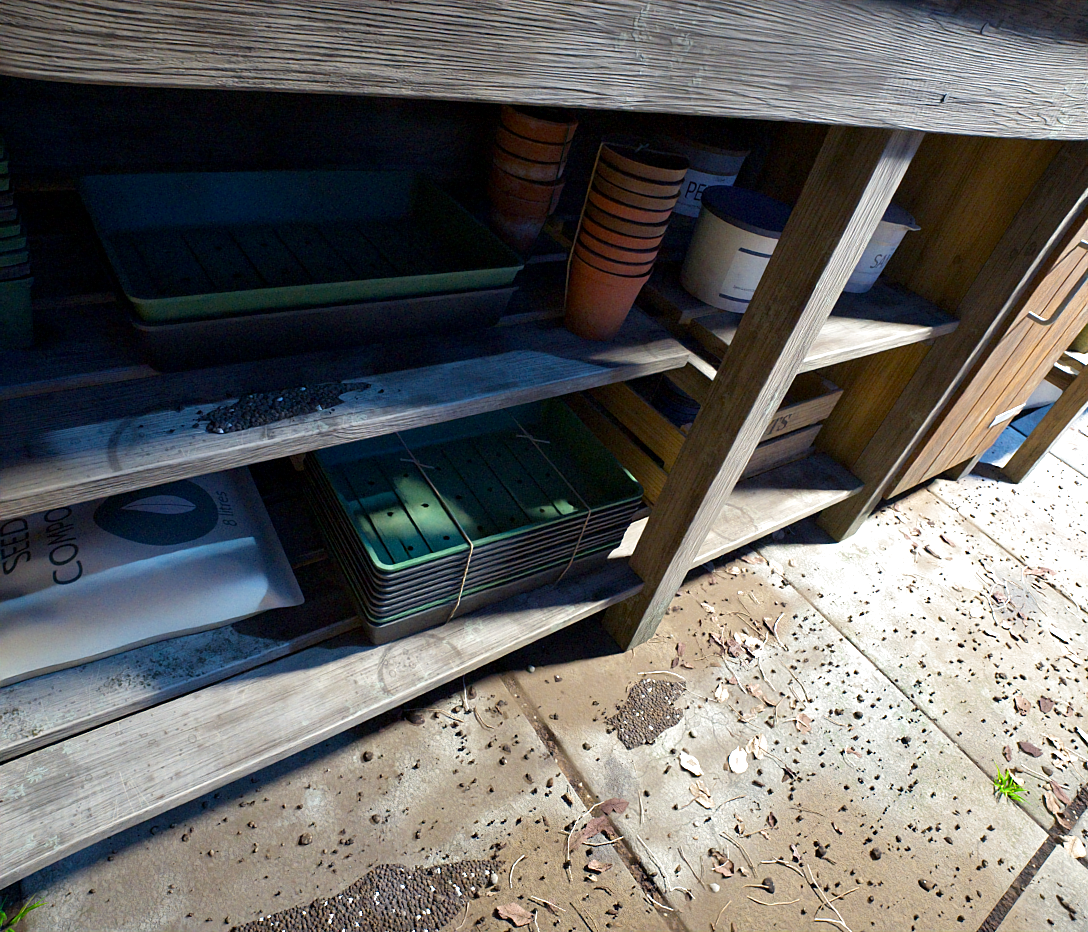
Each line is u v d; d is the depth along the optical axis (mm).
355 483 887
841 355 945
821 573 1327
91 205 624
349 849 794
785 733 1043
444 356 717
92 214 613
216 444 552
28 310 566
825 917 854
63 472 497
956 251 1150
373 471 910
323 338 657
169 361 587
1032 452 1689
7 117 755
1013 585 1429
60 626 690
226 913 720
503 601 925
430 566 761
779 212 941
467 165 1117
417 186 862
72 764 664
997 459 1808
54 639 691
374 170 829
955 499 1619
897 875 915
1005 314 1107
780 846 911
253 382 618
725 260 912
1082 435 2032
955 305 1171
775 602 1236
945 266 1169
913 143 643
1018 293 1081
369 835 809
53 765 659
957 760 1075
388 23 312
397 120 1005
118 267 560
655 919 813
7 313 554
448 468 947
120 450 525
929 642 1254
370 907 752
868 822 964
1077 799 1076
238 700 749
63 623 691
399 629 824
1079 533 1633
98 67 262
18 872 599
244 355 623
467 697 970
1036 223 1019
